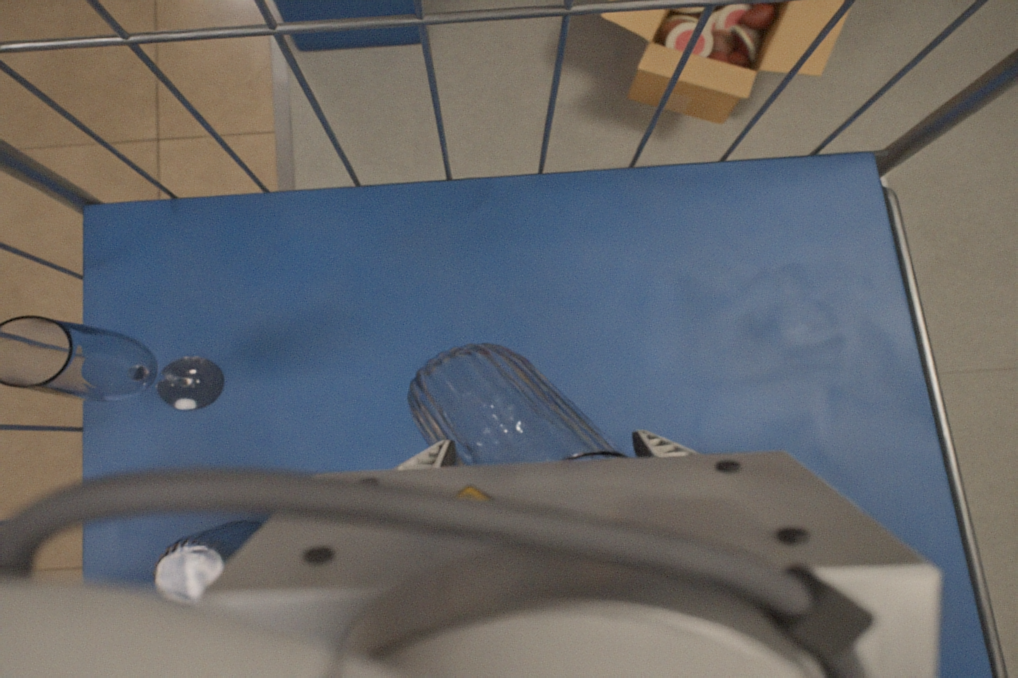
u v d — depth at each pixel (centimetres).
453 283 62.2
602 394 60.3
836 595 9.8
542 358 60.9
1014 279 157.7
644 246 62.8
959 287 157.4
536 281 62.2
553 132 165.0
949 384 153.3
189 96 167.2
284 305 61.9
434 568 10.4
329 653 12.9
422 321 61.6
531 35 169.7
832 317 61.4
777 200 63.5
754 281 62.1
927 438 59.4
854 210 63.3
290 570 13.6
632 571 9.5
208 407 60.3
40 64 169.0
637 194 63.7
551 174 64.1
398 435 59.7
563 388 60.4
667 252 62.6
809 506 15.0
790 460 18.2
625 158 163.6
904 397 60.1
